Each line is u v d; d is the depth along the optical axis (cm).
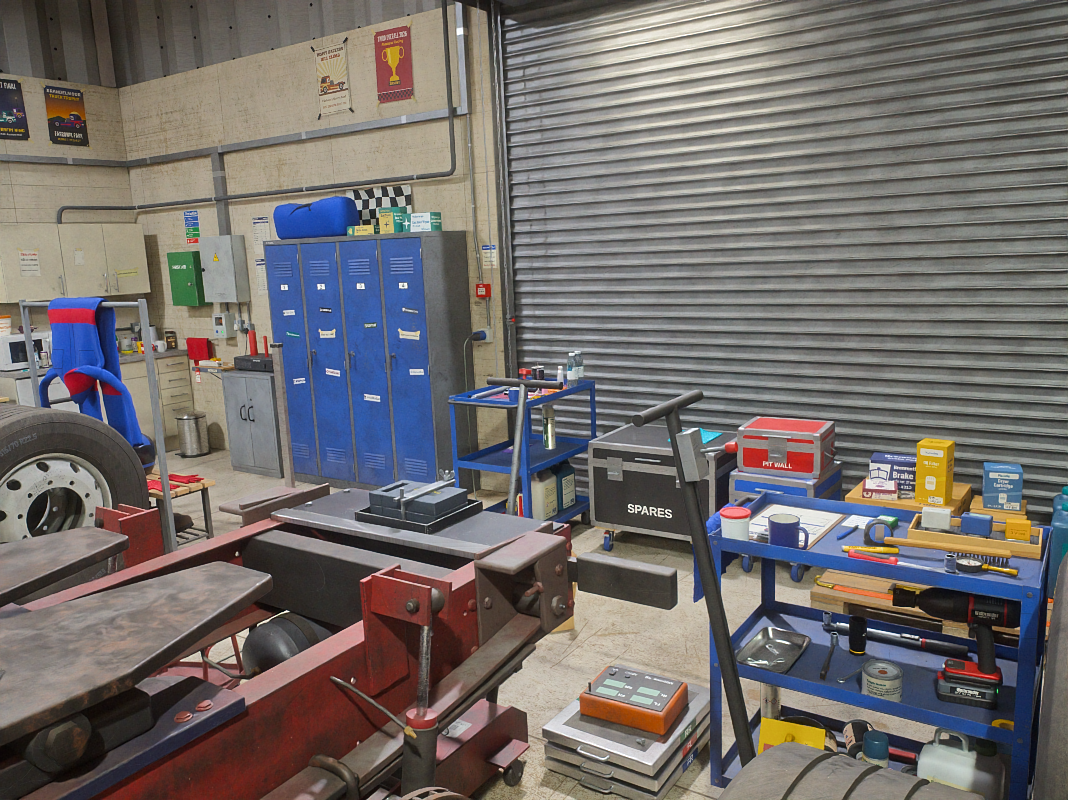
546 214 542.5
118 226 729.6
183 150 721.9
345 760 166.4
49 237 683.0
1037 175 392.3
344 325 587.1
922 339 432.0
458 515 241.8
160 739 134.6
